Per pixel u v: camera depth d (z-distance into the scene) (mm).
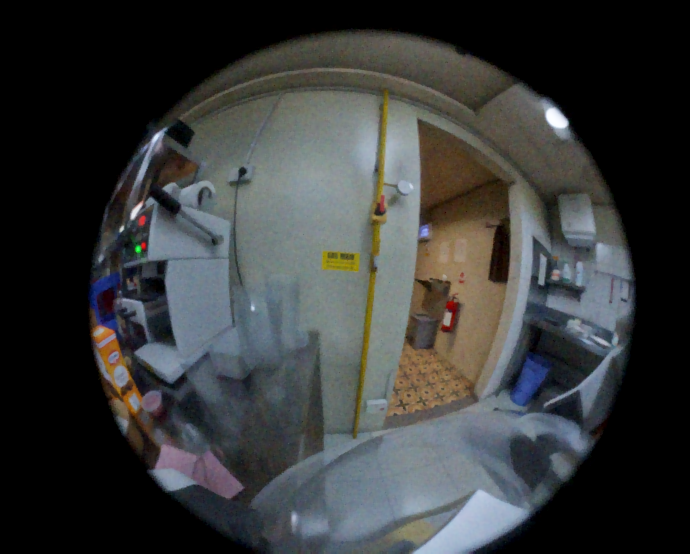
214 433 135
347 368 732
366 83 306
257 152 421
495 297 1210
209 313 356
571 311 665
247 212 497
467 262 1601
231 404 217
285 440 185
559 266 809
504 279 1069
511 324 910
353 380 755
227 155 378
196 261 278
